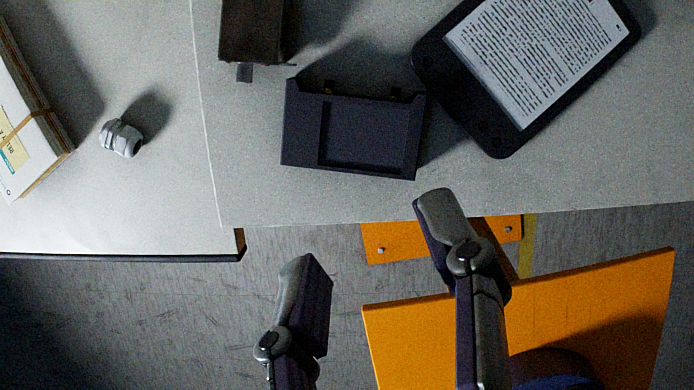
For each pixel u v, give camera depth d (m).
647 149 0.317
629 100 0.306
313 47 0.313
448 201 0.125
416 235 1.375
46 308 1.621
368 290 1.463
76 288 1.565
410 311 0.407
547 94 0.303
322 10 0.304
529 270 1.404
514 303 0.398
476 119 0.312
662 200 0.329
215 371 1.632
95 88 0.443
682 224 1.316
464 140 0.327
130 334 1.612
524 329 0.407
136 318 1.581
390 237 1.382
